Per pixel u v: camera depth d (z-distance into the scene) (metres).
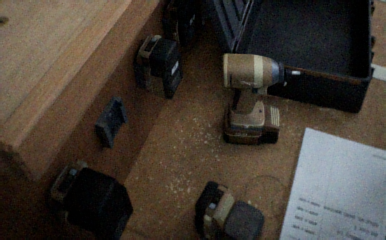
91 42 0.169
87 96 0.170
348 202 0.780
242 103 0.833
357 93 0.887
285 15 1.221
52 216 0.614
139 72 0.797
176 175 0.862
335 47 1.101
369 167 0.832
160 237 0.766
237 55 0.785
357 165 0.839
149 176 0.866
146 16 0.212
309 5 1.248
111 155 0.775
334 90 0.906
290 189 0.814
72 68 0.158
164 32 0.917
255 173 0.850
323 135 0.901
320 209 0.776
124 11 0.187
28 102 0.147
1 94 0.161
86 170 0.588
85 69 0.164
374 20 1.184
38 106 0.145
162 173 0.868
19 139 0.135
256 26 1.194
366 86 0.867
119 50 0.190
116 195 0.580
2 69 0.172
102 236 0.565
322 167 0.843
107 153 0.757
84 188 0.565
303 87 0.935
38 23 0.194
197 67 1.097
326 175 0.828
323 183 0.816
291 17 1.212
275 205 0.795
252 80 0.761
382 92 0.983
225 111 0.910
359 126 0.915
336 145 0.879
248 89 0.800
